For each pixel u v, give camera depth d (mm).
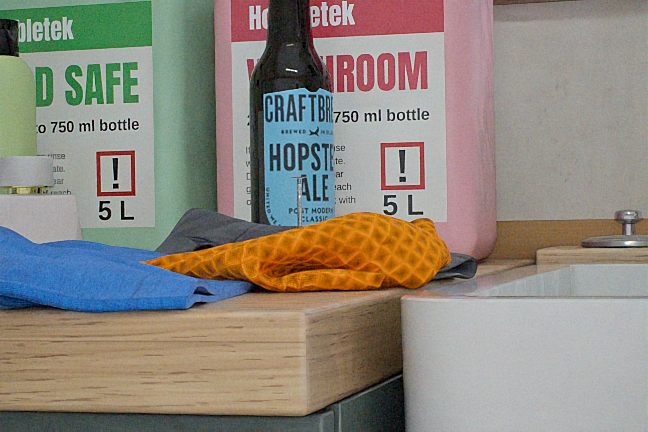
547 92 1175
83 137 1079
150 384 571
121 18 1070
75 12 1081
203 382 565
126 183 1069
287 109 971
